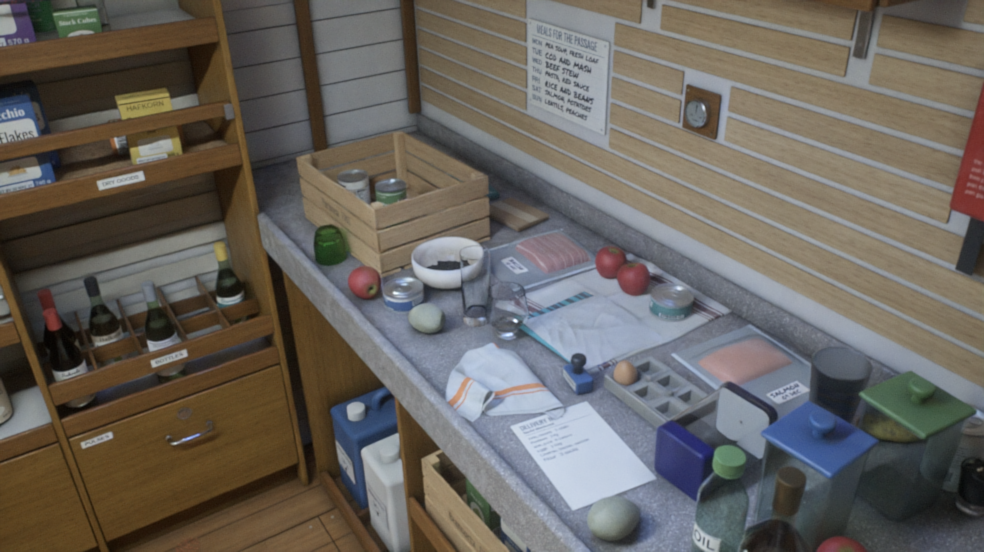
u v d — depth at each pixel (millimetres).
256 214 2067
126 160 1982
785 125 1415
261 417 2333
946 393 1133
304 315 2249
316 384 2370
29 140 1719
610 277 1756
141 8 2046
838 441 1054
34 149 1731
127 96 1881
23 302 2193
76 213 2174
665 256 1773
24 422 2061
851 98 1292
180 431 2206
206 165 1945
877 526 1153
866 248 1349
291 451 2444
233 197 2194
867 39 1238
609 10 1711
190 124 2203
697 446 1171
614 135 1817
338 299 1681
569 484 1238
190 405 2190
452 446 1362
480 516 1711
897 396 1130
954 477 1194
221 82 1945
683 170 1663
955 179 1187
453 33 2285
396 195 1943
